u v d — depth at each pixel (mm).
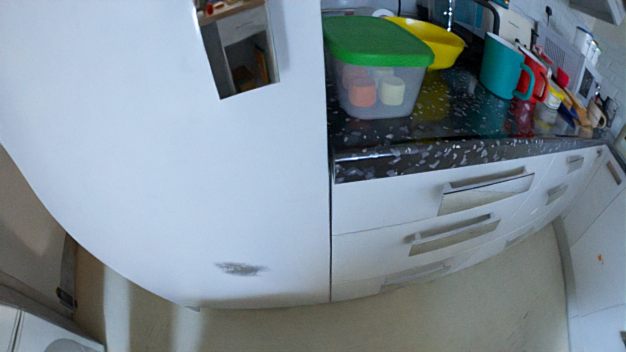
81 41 75
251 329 875
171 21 106
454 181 283
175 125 173
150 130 171
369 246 408
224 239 332
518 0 352
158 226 292
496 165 267
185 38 120
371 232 363
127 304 894
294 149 213
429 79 280
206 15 89
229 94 130
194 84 149
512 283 820
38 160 134
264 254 385
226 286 535
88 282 926
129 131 166
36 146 116
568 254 665
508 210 415
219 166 217
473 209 363
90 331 671
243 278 485
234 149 204
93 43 86
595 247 329
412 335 798
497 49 210
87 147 162
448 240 385
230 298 649
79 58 87
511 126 219
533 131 214
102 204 239
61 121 121
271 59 123
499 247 713
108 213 256
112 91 130
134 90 138
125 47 106
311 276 508
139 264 416
